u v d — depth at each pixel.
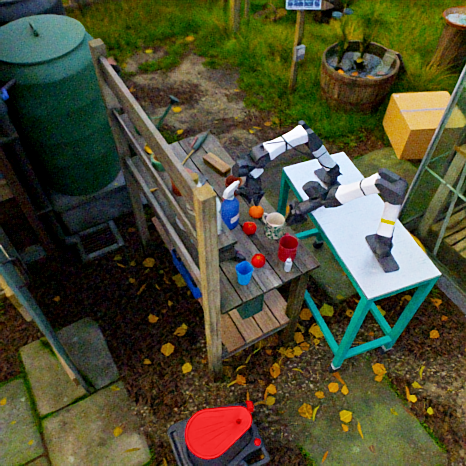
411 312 2.131
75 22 2.416
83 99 2.413
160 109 4.021
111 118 2.115
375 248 1.948
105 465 2.196
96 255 2.968
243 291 1.892
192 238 1.640
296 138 1.853
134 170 2.242
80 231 3.130
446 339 2.595
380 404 2.366
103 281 2.870
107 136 2.722
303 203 1.896
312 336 2.614
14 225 2.533
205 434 1.921
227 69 4.423
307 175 2.271
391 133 3.662
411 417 2.322
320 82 3.909
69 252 3.020
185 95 4.154
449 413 2.334
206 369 2.495
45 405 2.381
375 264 1.921
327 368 2.490
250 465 2.053
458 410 2.343
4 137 2.211
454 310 2.713
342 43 3.650
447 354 2.538
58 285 2.855
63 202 2.879
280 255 1.968
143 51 4.652
